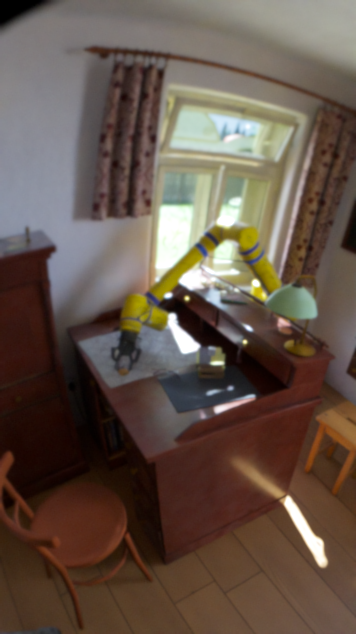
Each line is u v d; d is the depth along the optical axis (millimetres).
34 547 908
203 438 1224
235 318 1412
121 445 1942
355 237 2172
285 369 1331
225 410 1244
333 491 2239
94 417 1730
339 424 1978
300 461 2381
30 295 1022
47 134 736
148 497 1392
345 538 2082
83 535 1202
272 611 1706
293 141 1490
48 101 606
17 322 1059
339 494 2283
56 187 972
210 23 567
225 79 929
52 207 1038
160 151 1187
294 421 1565
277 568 1856
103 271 1485
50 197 992
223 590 1709
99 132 875
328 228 2015
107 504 1307
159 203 1433
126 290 1666
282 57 906
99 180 1019
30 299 1035
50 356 1285
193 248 1376
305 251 2051
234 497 1702
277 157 1549
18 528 866
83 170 988
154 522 1488
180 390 1348
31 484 1659
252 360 1613
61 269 1315
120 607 1518
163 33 572
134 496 1612
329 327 2787
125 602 1539
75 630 1390
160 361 1453
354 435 1950
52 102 621
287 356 1286
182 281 1604
